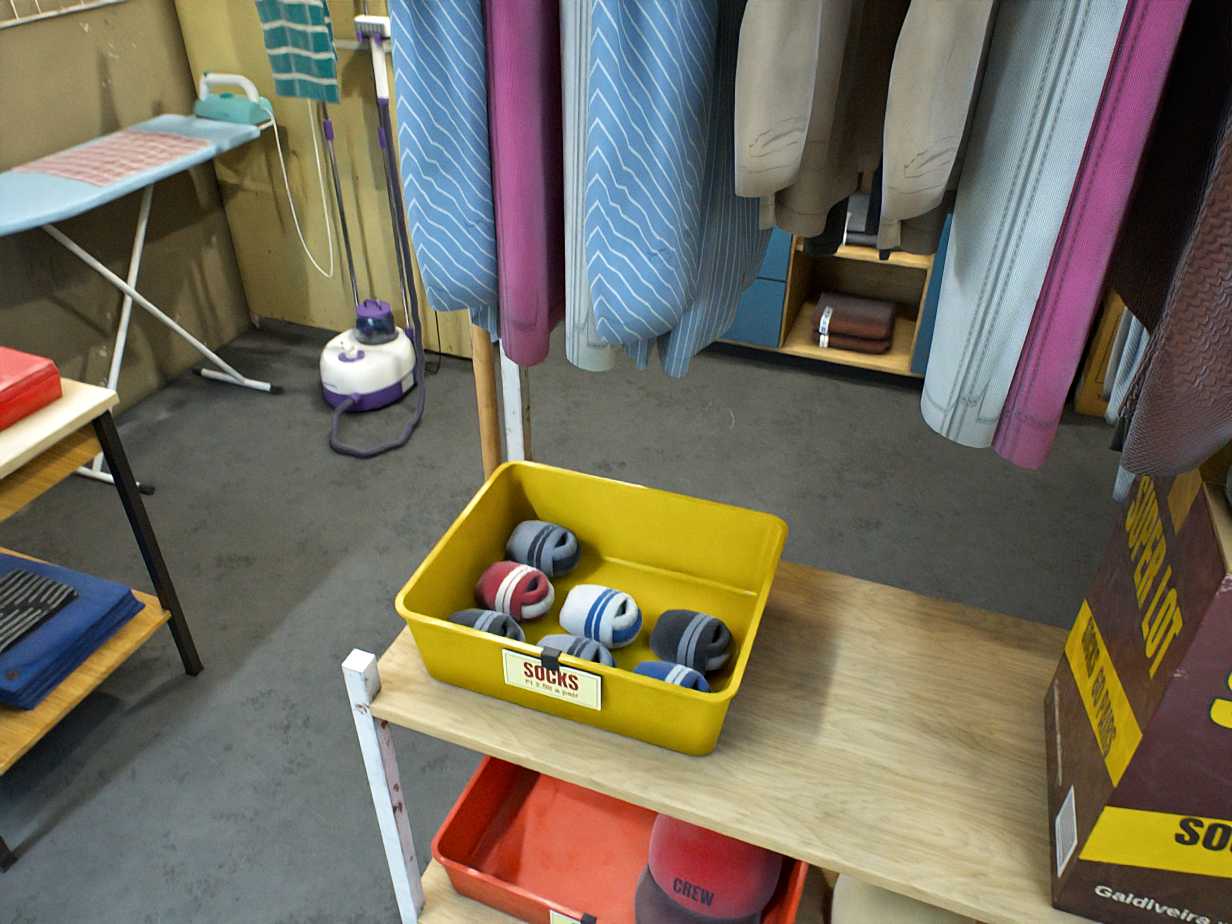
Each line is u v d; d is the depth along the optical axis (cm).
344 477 291.3
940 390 55.3
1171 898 74.0
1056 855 81.2
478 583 104.9
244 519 274.2
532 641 103.5
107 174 256.1
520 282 59.7
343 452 302.3
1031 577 255.9
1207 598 59.2
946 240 296.6
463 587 105.6
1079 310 48.3
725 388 336.1
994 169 48.2
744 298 332.8
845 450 304.8
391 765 104.6
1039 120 45.0
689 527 108.6
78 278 292.6
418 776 203.1
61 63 271.9
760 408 325.3
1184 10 40.5
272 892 181.5
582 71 51.5
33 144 269.1
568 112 54.4
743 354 353.0
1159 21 40.7
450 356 354.0
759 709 96.5
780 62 46.1
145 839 190.5
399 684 98.9
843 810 87.0
